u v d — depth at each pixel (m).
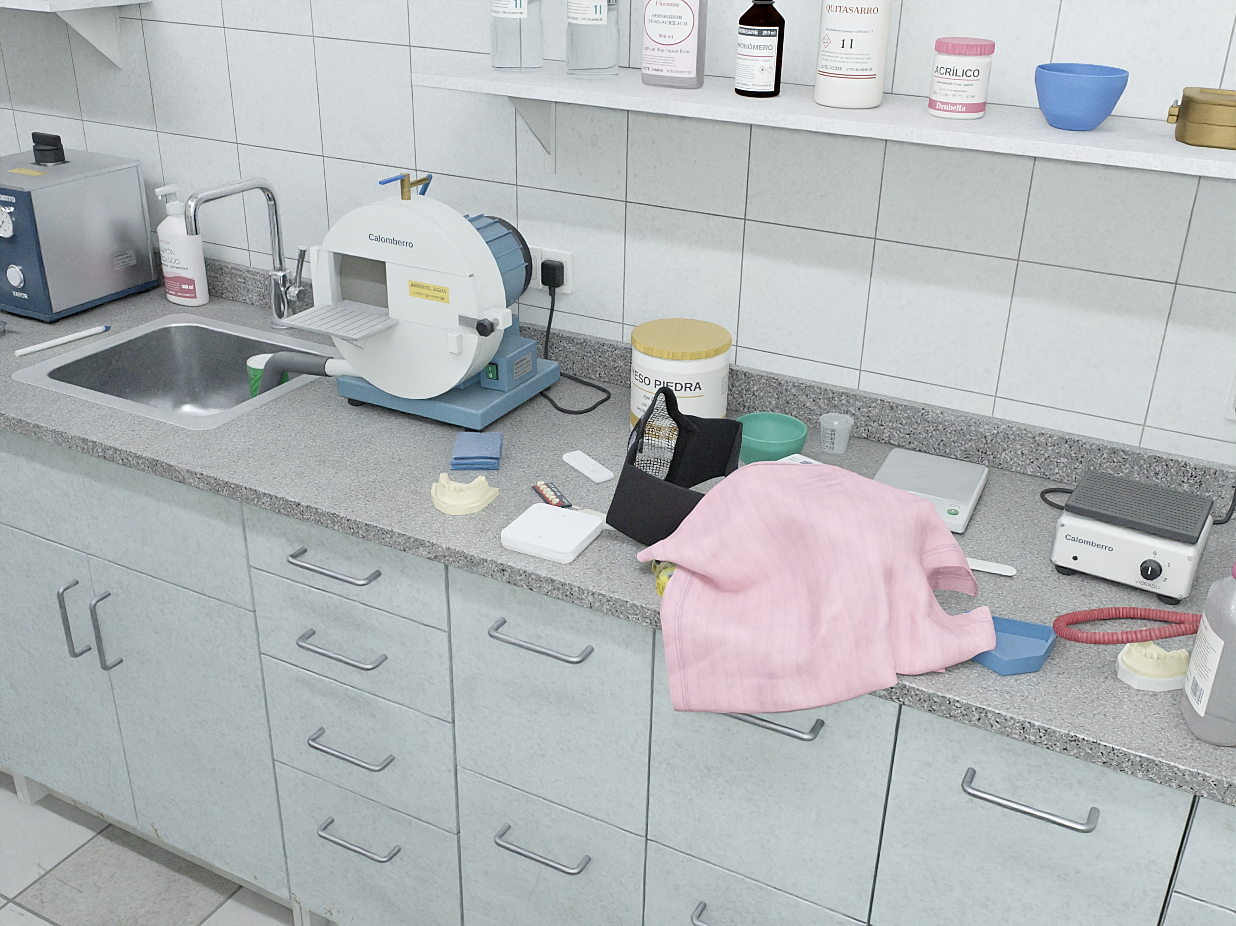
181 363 2.301
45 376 2.028
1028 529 1.627
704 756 1.518
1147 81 1.530
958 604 1.457
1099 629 1.415
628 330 2.022
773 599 1.421
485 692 1.659
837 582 1.343
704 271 1.916
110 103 2.379
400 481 1.716
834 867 1.487
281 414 1.913
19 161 2.308
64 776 2.276
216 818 2.088
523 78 1.737
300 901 2.063
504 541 1.547
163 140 2.350
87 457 1.877
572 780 1.644
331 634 1.764
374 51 2.049
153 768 2.122
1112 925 1.333
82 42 2.353
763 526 1.420
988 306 1.729
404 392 1.863
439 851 1.836
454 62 1.985
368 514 1.628
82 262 2.272
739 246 1.872
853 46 1.530
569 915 1.751
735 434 1.635
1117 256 1.624
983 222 1.688
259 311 2.343
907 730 1.363
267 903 2.208
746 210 1.845
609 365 2.040
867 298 1.808
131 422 1.875
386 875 1.921
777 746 1.458
